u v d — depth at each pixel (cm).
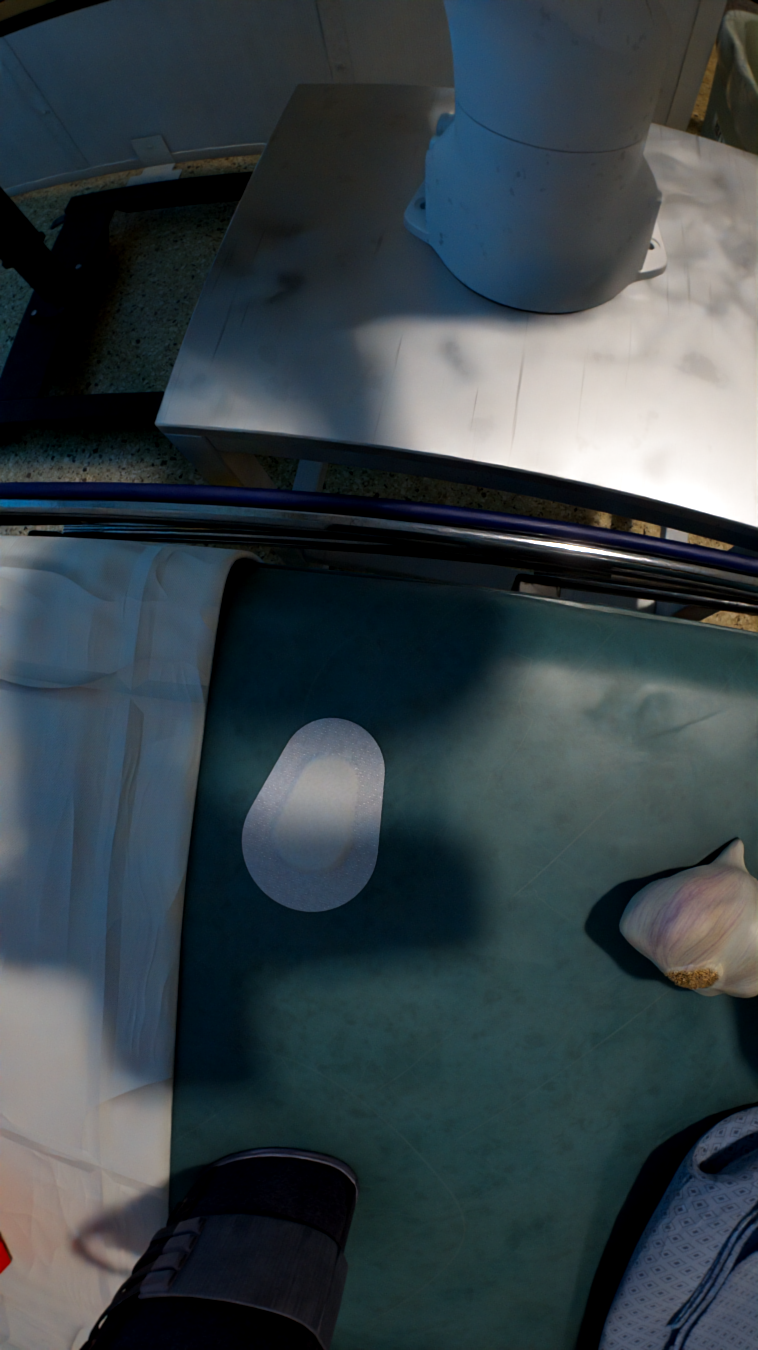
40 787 29.6
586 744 27.6
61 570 30.0
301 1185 24.6
